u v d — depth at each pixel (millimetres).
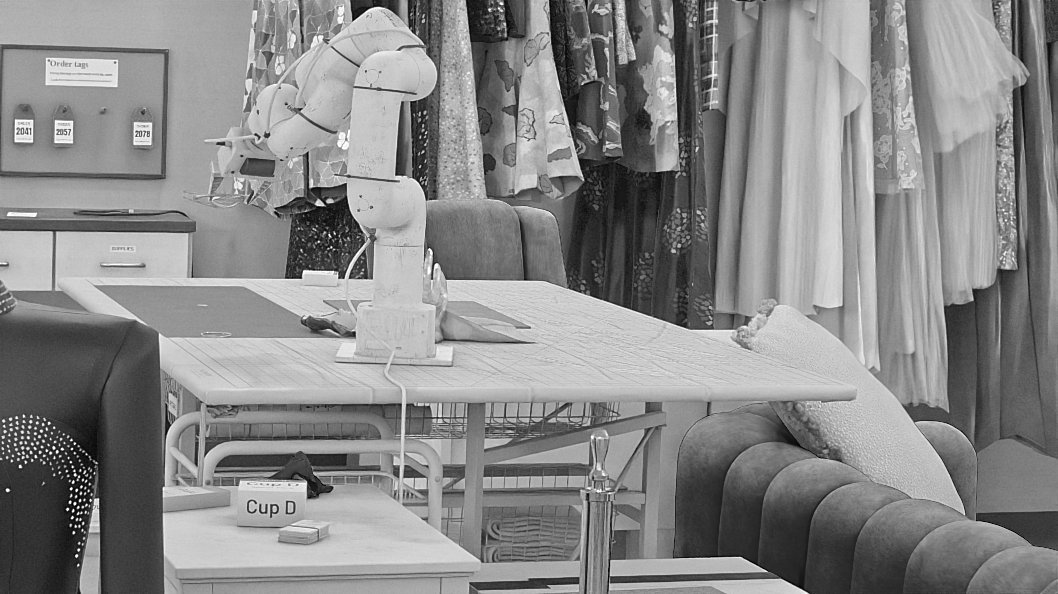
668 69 7541
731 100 8047
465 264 6986
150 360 3045
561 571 4234
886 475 5476
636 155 7644
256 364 4251
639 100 7638
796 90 7835
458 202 7033
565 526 4920
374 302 4371
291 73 7246
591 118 7537
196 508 3820
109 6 7599
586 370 4330
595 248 7976
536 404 6024
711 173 8182
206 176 7732
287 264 7785
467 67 7367
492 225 7098
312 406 4780
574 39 7485
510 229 7150
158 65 7639
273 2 7477
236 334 4621
